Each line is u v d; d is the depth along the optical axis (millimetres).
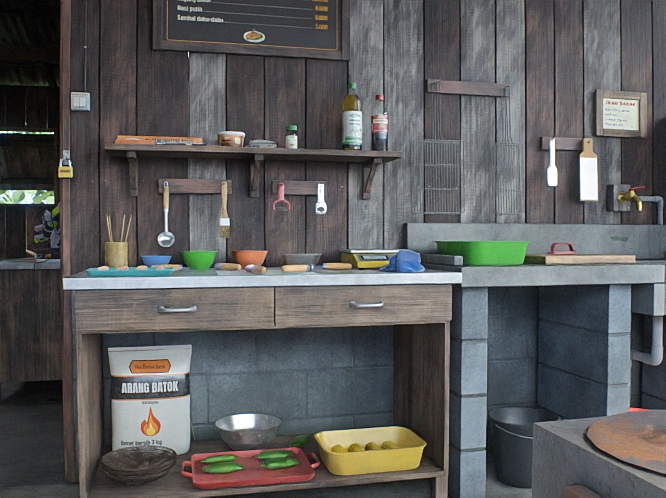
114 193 2504
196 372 2591
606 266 2339
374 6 2720
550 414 2575
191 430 2592
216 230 2597
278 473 2218
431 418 2358
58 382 4254
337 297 2126
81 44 2460
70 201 2468
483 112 2845
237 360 2627
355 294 2139
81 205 2476
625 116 2995
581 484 542
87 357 2081
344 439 2440
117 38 2491
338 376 2725
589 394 2530
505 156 2874
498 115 2861
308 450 2477
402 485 2485
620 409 2437
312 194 2656
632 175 3026
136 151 2358
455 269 2253
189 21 2537
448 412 2247
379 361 2764
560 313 2728
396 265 2216
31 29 5188
